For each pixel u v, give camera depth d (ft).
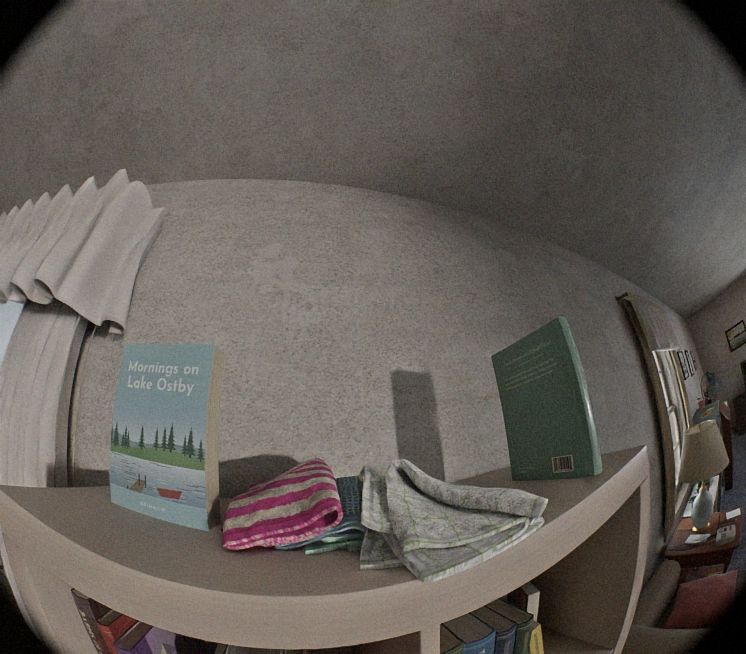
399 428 1.618
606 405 2.271
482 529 0.477
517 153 2.159
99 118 0.969
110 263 1.157
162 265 1.649
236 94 1.441
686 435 1.989
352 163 2.345
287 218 2.175
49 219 0.819
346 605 0.313
